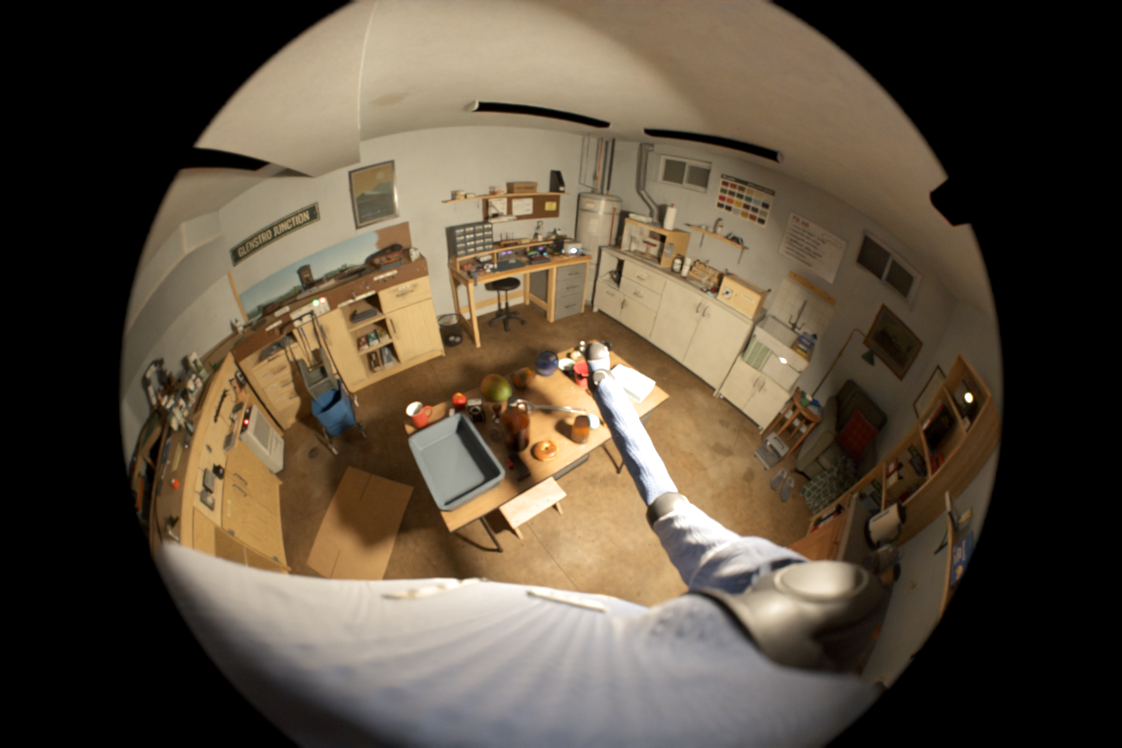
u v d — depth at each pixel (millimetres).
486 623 91
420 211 2076
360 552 1239
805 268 1642
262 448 1239
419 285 2061
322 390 1669
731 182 1811
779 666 51
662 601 1223
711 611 100
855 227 1021
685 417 2289
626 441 694
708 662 62
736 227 2045
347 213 1607
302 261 1545
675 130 1364
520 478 993
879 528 497
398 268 1831
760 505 1654
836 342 1635
